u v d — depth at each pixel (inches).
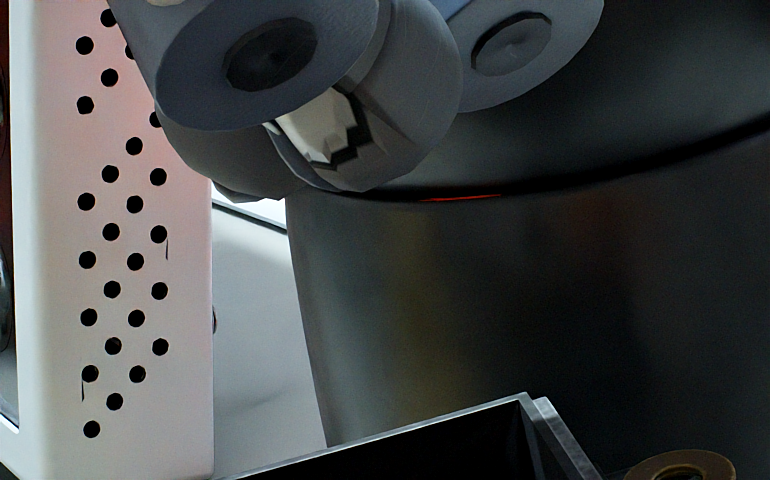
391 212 8.06
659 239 7.68
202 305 11.61
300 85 4.55
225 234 17.06
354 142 5.03
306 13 4.29
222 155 5.64
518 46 5.68
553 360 7.90
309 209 8.60
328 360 8.92
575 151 7.55
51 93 10.78
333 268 8.54
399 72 4.82
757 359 7.87
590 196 7.65
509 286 7.86
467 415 6.76
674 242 7.69
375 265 8.25
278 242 16.45
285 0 4.21
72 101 10.87
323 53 4.47
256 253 16.30
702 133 7.61
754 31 7.33
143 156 11.19
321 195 8.46
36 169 10.84
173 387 11.60
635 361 7.83
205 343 11.67
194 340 11.62
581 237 7.70
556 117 7.40
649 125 7.48
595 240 7.70
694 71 7.33
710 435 7.92
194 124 4.47
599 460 7.99
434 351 8.17
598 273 7.73
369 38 4.51
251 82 4.40
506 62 5.71
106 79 13.10
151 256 11.35
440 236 7.94
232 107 4.49
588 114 7.39
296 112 4.87
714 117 7.56
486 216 7.80
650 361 7.82
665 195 7.64
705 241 7.71
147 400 11.52
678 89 7.37
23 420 11.39
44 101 10.77
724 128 7.64
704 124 7.57
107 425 11.39
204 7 4.09
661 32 7.18
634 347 7.81
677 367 7.83
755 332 7.84
